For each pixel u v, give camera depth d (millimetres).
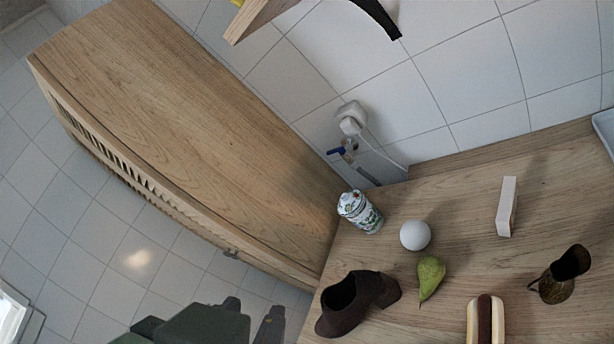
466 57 349
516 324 216
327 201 741
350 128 531
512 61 306
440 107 460
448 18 311
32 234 465
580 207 224
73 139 598
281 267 693
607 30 145
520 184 352
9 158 434
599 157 220
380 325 393
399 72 438
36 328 355
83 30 326
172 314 776
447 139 518
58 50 284
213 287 937
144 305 711
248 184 564
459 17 300
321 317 463
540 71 284
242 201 542
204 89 534
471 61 350
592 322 121
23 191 467
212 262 970
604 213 179
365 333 401
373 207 557
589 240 186
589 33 173
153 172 416
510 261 290
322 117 627
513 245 302
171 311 778
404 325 360
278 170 638
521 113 370
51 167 573
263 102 656
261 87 614
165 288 794
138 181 547
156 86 449
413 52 391
